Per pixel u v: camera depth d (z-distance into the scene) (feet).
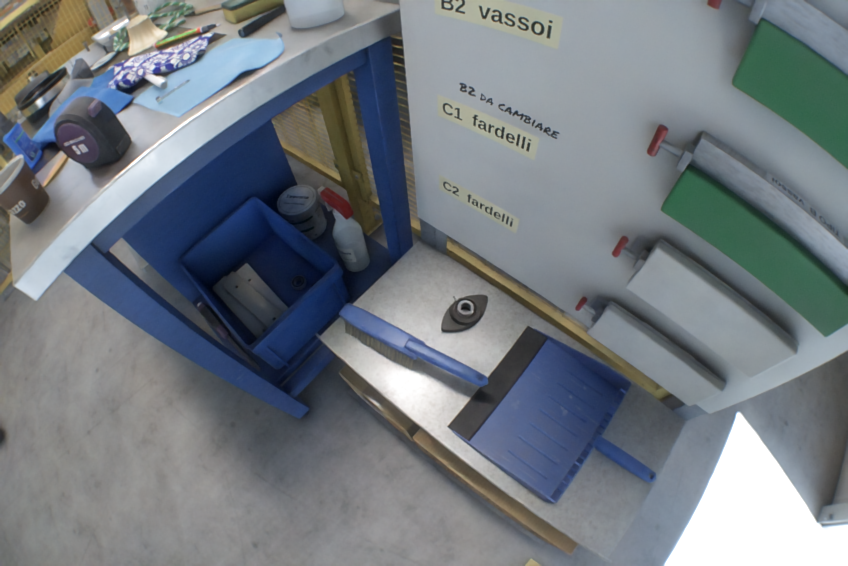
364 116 1.896
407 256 2.539
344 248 2.979
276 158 3.121
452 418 1.971
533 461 1.800
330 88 2.641
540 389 2.003
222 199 2.903
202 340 1.700
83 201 0.843
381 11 1.313
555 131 1.217
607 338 1.698
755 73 0.532
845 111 0.393
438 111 1.554
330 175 3.924
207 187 2.711
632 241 1.312
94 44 2.077
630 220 1.252
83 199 0.848
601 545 1.516
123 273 1.155
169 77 1.202
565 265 1.716
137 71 1.151
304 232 3.391
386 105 1.800
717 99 0.718
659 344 1.444
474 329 2.237
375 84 1.647
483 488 2.035
